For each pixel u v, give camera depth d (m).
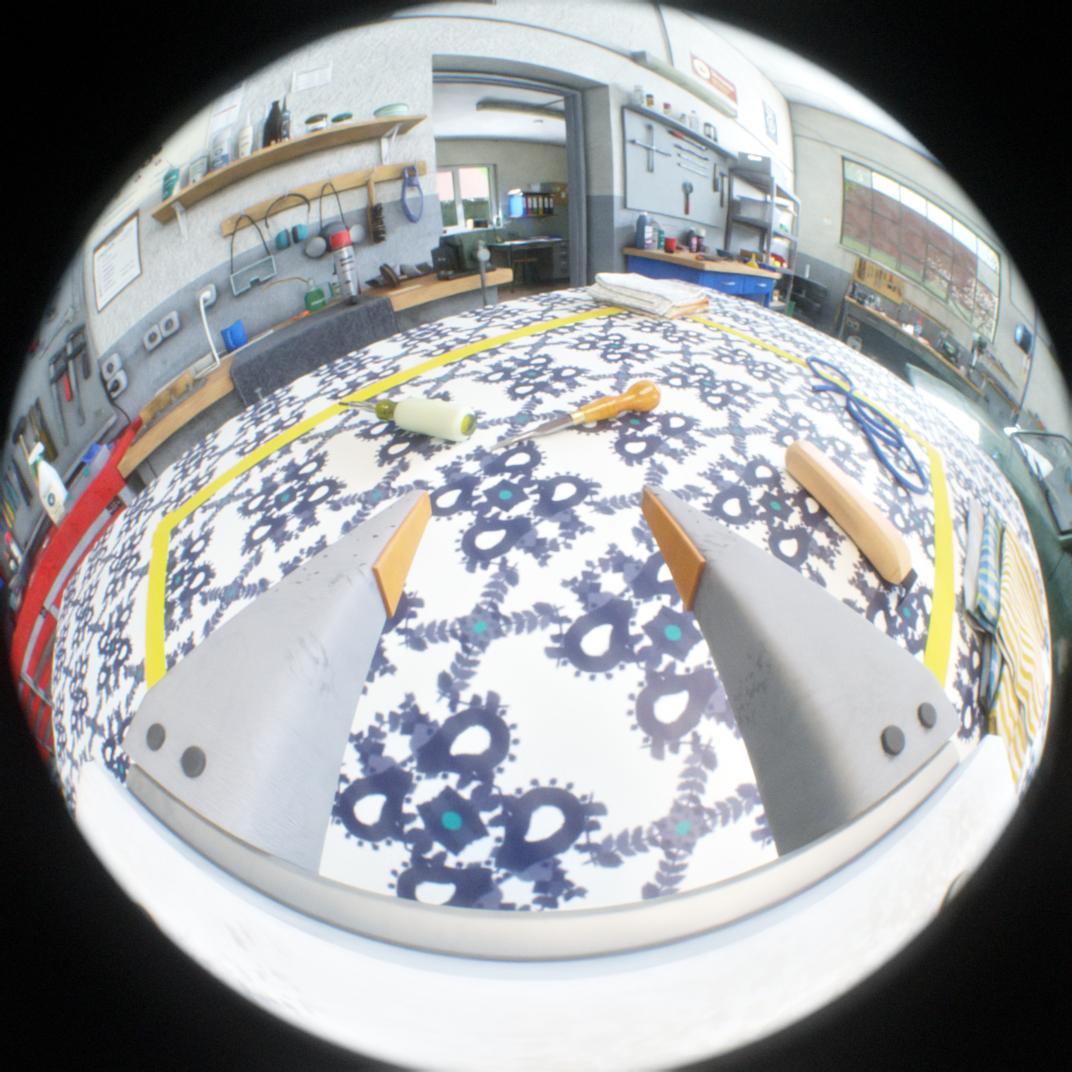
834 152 1.039
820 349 0.571
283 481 0.301
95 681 0.127
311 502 0.276
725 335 0.537
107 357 0.360
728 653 0.052
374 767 0.145
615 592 0.210
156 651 0.171
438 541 0.241
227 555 0.240
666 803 0.131
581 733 0.158
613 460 0.290
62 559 0.270
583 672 0.179
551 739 0.157
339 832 0.118
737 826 0.116
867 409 0.389
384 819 0.127
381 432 0.339
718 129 1.093
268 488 0.296
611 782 0.141
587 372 0.404
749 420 0.335
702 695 0.165
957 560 0.195
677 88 0.717
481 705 0.169
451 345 0.498
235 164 0.245
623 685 0.173
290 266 0.748
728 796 0.128
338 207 0.703
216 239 0.470
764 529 0.236
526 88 0.695
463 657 0.187
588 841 0.122
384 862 0.111
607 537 0.237
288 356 0.613
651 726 0.158
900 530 0.227
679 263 1.382
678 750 0.148
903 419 0.388
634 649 0.186
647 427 0.322
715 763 0.141
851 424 0.349
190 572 0.228
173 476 0.353
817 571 0.209
